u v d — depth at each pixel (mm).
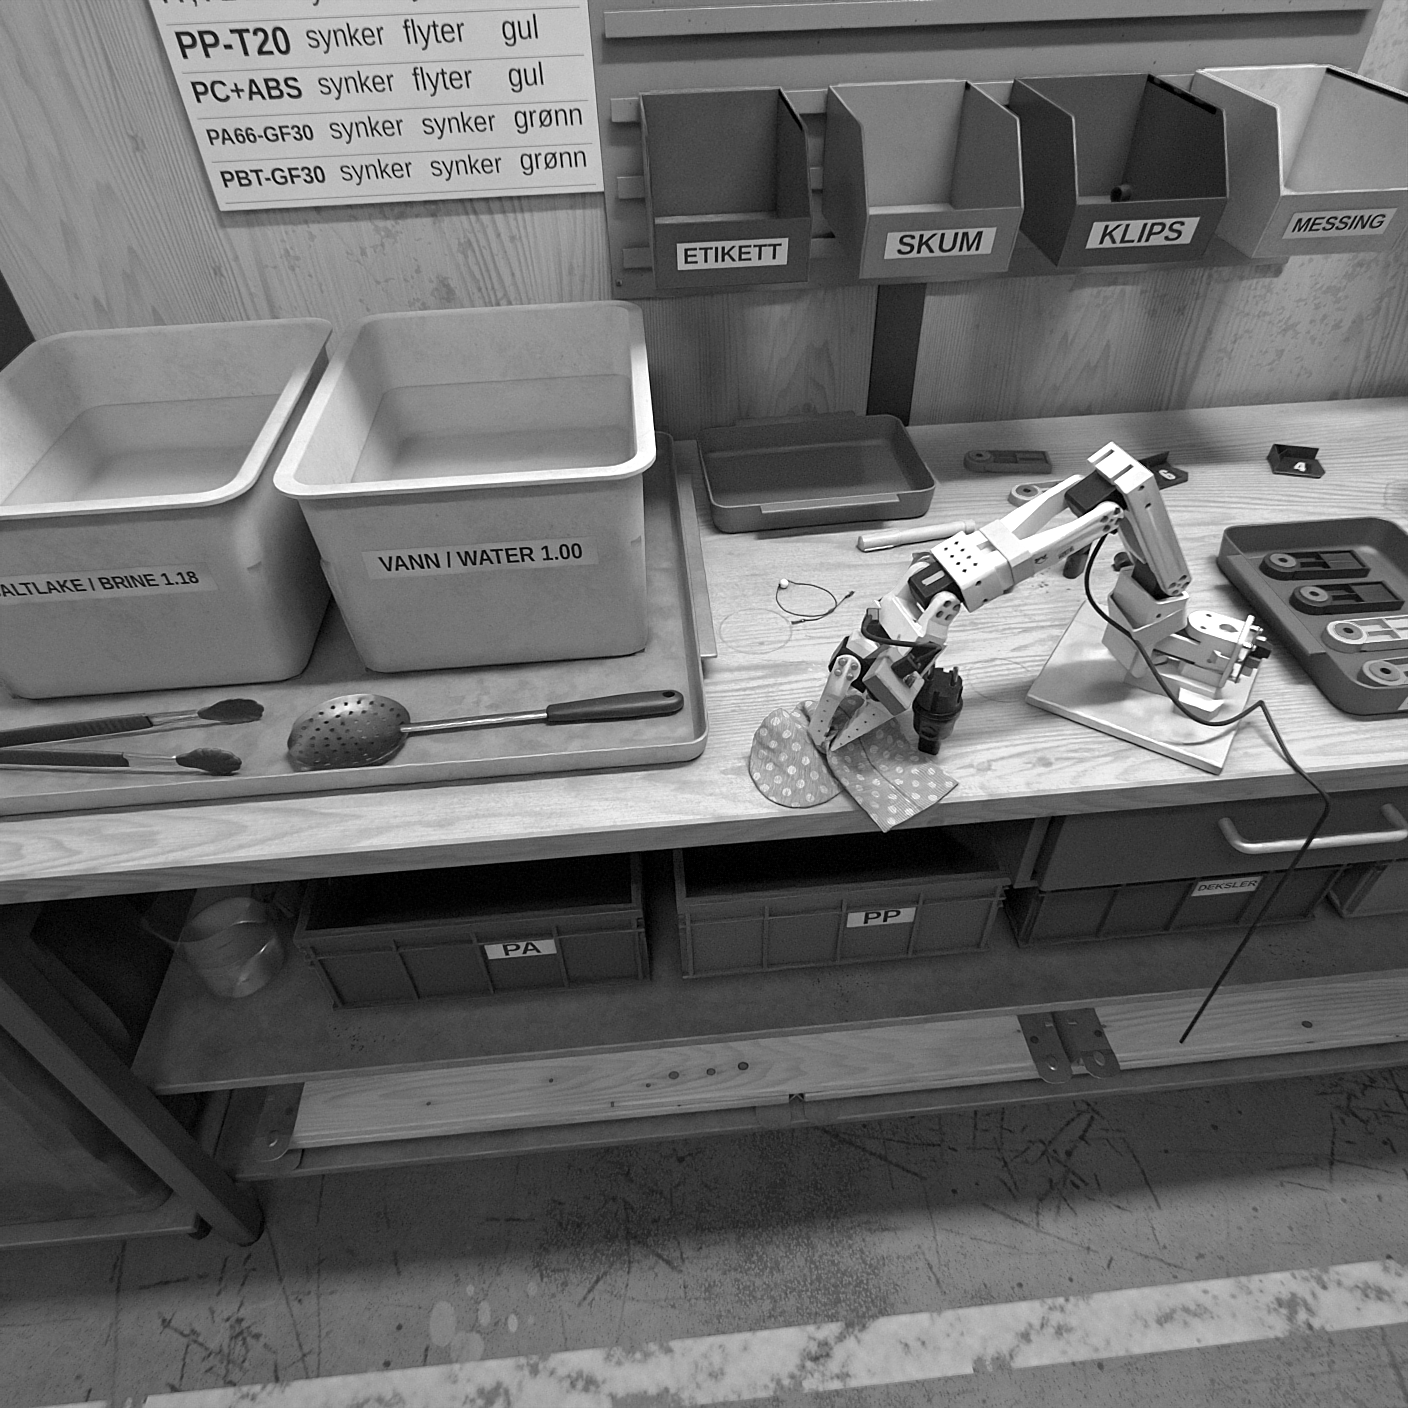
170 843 776
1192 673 841
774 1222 1386
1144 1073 1404
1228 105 974
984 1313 1295
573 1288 1329
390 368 1063
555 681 905
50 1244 1339
